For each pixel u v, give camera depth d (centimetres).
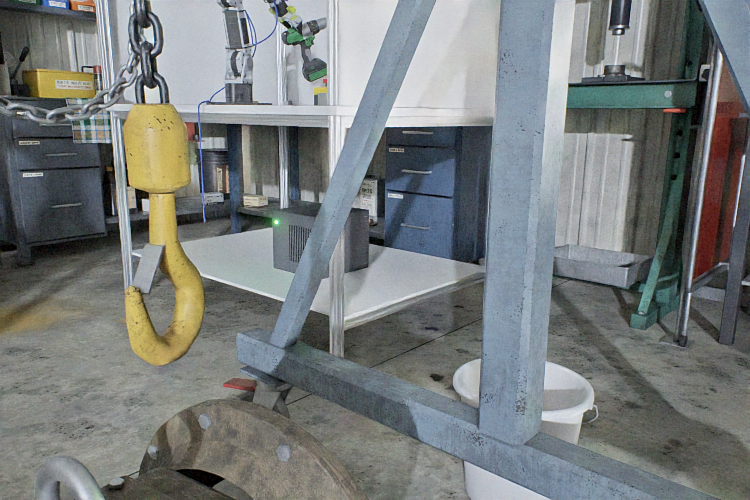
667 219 263.8
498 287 104.2
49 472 49.6
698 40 246.1
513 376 105.0
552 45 93.1
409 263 263.4
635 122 308.4
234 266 254.5
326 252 136.8
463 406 121.0
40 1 374.1
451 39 210.0
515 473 108.5
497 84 98.7
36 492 51.4
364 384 131.0
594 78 268.6
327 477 61.2
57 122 54.6
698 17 245.0
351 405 133.9
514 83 96.5
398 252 283.9
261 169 505.8
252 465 64.4
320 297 213.4
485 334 107.4
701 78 247.2
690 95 249.9
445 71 210.2
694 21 246.1
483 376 109.1
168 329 58.5
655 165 305.0
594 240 331.0
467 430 114.0
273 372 150.6
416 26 111.4
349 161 124.9
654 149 304.5
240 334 158.8
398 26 111.7
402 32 111.4
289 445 63.2
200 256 271.2
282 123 193.2
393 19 112.2
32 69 369.8
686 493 94.8
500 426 108.4
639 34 301.0
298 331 149.9
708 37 250.6
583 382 137.4
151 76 51.8
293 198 468.8
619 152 315.6
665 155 301.7
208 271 246.1
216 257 269.8
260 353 152.9
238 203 430.0
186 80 289.5
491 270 104.5
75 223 359.8
